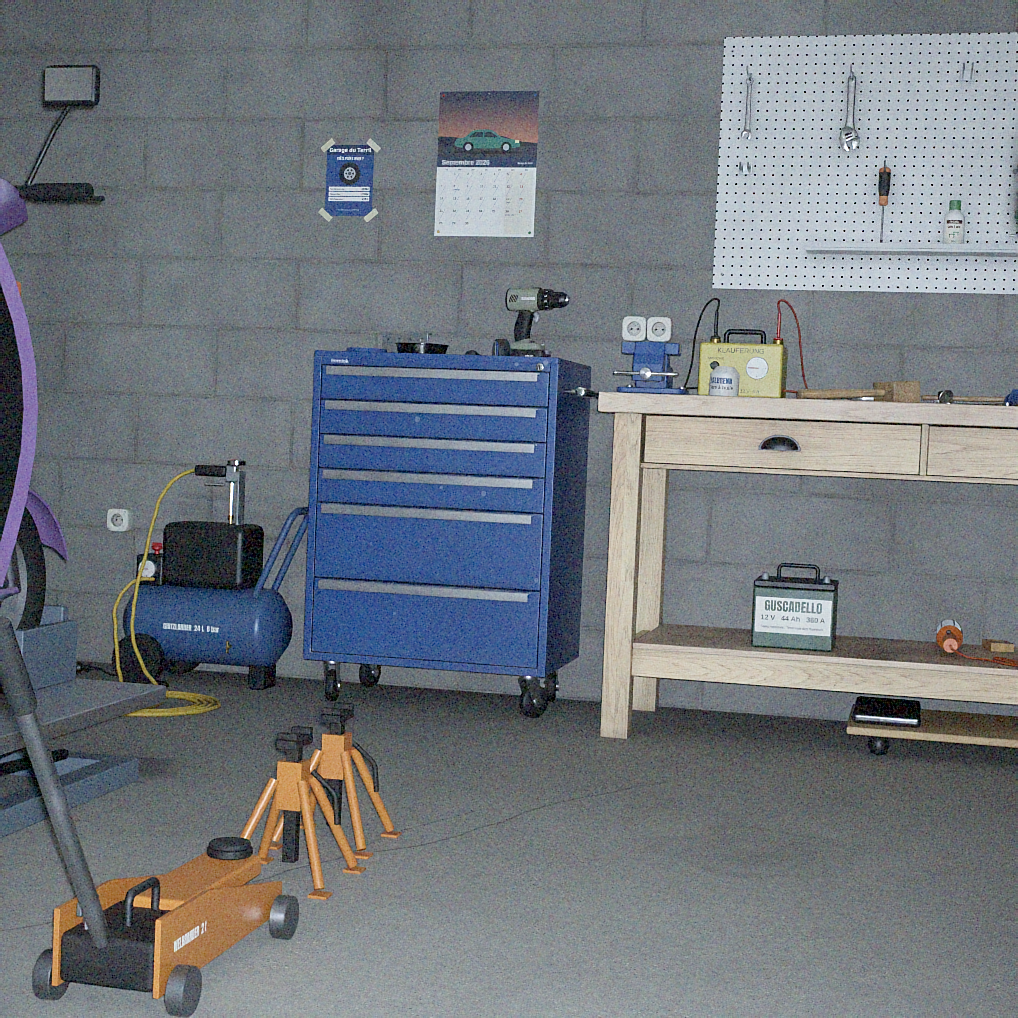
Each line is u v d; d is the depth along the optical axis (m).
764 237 4.700
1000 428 4.245
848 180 4.642
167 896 2.277
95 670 5.072
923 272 4.603
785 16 4.690
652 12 4.777
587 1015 2.210
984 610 4.618
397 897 2.732
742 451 4.195
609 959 2.452
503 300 4.907
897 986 2.386
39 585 3.566
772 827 3.351
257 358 5.092
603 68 4.815
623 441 4.254
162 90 5.135
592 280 4.843
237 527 4.793
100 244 5.200
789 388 4.722
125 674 4.799
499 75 4.887
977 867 3.098
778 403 4.115
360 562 4.550
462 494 4.476
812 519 4.719
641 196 4.802
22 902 2.618
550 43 4.849
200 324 5.132
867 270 4.638
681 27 4.759
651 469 4.713
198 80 5.106
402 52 4.953
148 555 4.886
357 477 4.508
